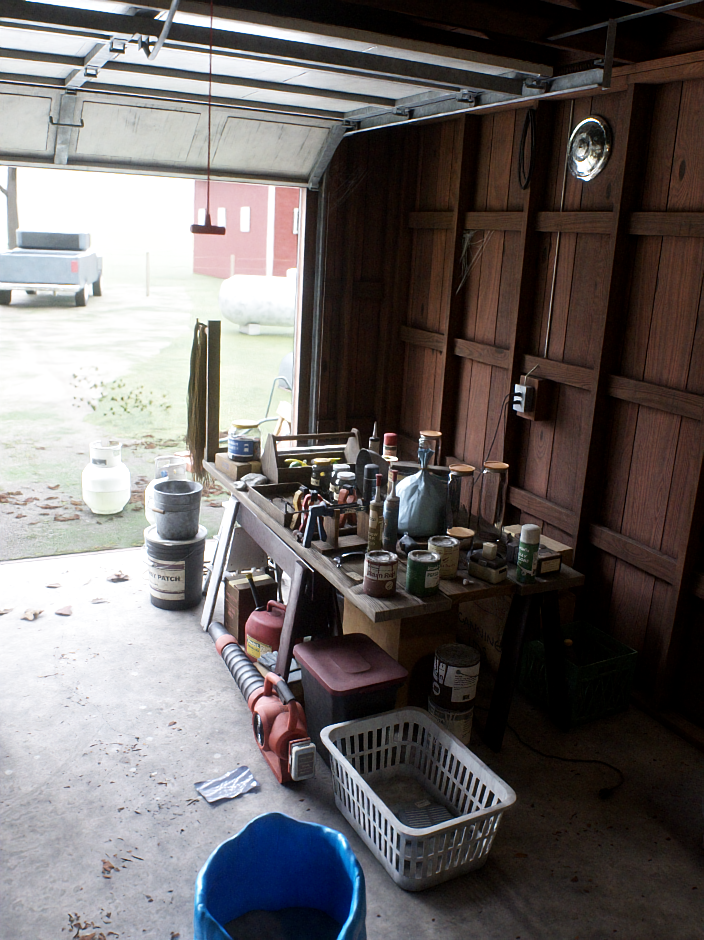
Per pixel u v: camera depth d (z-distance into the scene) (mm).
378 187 4973
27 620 3946
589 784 2957
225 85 3385
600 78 2691
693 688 3319
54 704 3264
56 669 3525
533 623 3230
